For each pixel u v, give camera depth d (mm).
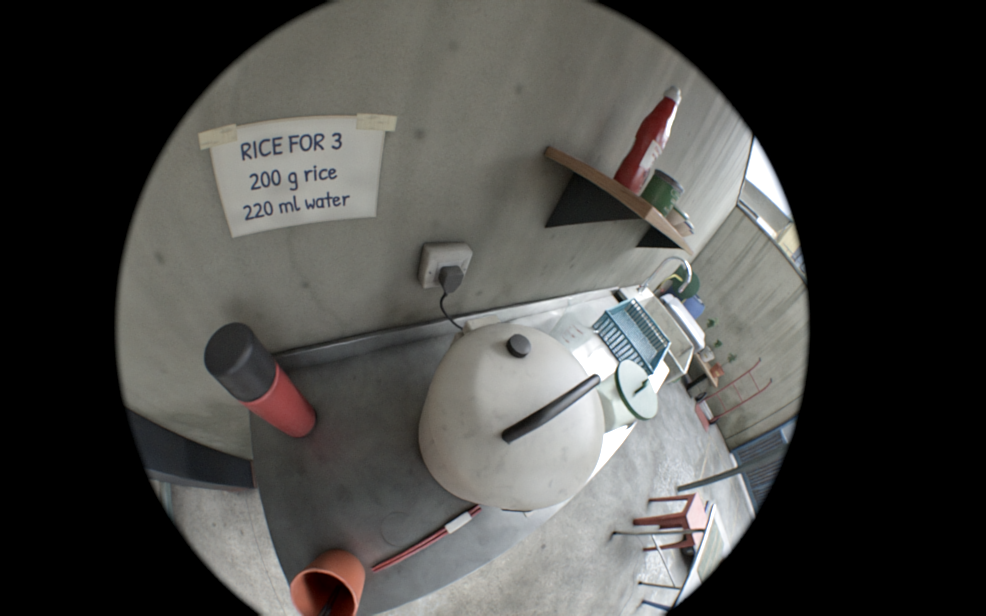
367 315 418
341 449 347
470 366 261
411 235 326
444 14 93
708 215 985
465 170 273
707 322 1937
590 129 267
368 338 448
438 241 359
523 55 150
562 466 205
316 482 294
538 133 256
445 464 222
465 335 314
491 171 289
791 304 897
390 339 488
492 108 207
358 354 475
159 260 118
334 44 87
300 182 184
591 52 146
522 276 556
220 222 156
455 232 359
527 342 287
